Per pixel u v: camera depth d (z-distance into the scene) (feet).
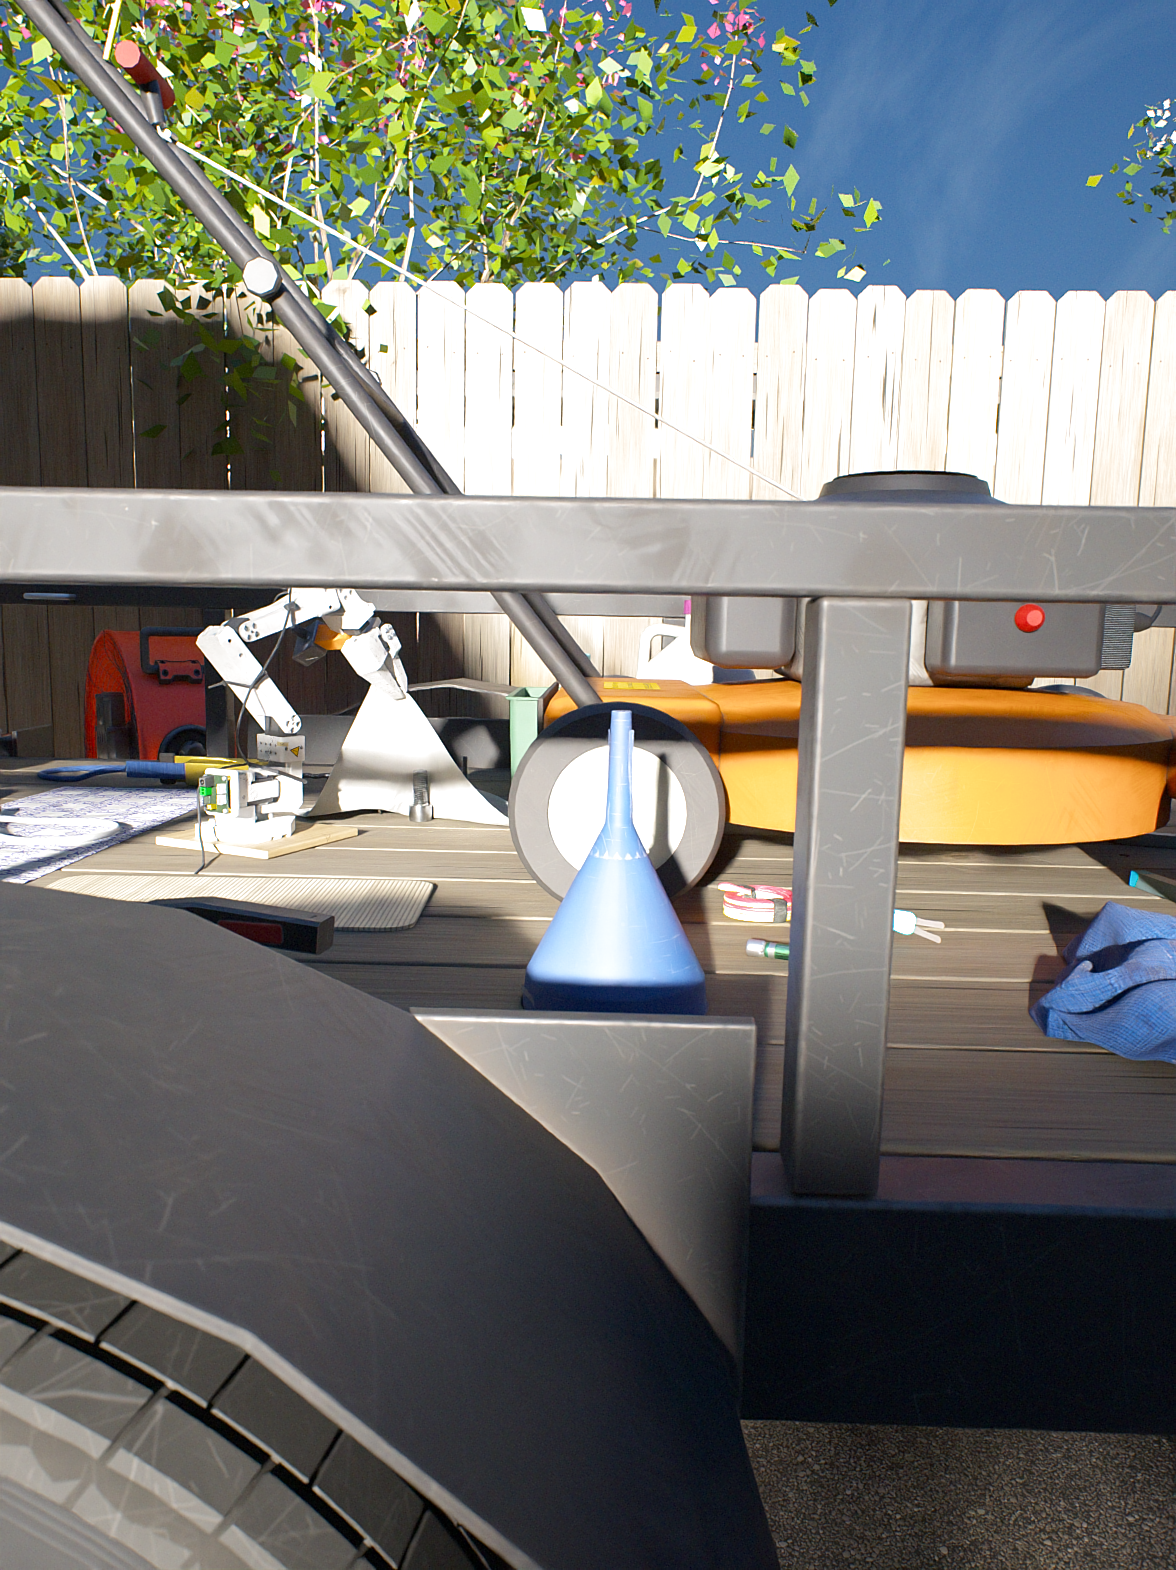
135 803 5.062
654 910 2.419
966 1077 2.152
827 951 1.637
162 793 5.372
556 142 13.009
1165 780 3.503
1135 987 2.370
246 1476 1.100
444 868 3.879
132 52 3.180
